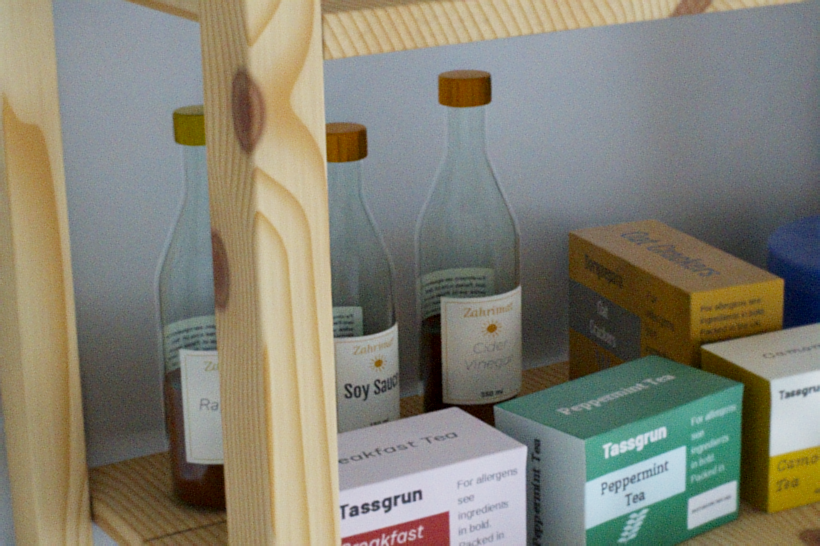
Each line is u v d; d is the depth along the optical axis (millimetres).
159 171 1098
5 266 1012
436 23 752
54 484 1039
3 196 995
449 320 1080
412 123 1177
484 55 1192
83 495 1050
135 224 1098
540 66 1216
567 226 1256
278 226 733
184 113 984
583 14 787
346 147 1025
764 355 1021
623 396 967
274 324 742
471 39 763
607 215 1271
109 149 1079
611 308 1138
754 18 1296
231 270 754
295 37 718
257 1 706
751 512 1009
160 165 1098
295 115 725
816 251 1180
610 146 1259
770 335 1053
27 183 991
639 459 941
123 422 1124
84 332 1098
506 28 769
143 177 1094
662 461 952
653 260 1110
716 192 1314
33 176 992
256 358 747
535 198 1238
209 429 1010
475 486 897
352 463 890
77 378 1031
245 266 742
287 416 755
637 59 1253
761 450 1001
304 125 728
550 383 1208
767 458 998
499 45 1196
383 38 742
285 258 738
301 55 721
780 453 999
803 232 1223
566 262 1262
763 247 1348
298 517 768
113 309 1104
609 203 1269
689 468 967
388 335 1053
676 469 960
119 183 1087
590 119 1245
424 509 884
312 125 730
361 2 753
